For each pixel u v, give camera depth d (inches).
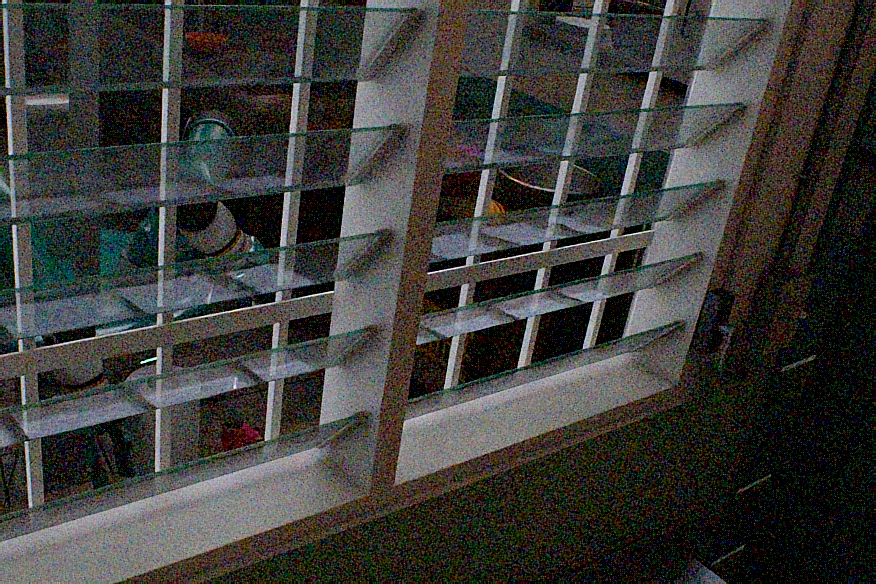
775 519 61.75
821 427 58.97
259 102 137.46
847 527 58.35
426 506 42.40
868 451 56.46
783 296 51.18
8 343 64.30
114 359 67.49
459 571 46.49
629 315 56.63
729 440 59.34
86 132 64.73
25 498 85.63
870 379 55.74
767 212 49.81
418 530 42.83
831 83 48.19
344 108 144.44
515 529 48.00
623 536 55.99
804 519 59.88
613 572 55.76
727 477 61.69
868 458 56.52
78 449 84.94
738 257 50.01
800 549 60.44
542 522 49.37
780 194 49.85
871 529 56.98
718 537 65.29
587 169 127.51
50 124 70.81
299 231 141.79
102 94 182.44
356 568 41.23
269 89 162.77
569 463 48.43
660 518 58.07
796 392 76.00
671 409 52.71
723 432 58.27
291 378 135.90
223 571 36.35
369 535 40.77
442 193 118.62
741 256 50.12
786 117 46.90
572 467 48.79
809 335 105.88
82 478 86.63
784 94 46.30
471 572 47.22
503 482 45.41
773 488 61.56
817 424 59.18
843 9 45.88
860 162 97.78
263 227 145.90
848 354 56.72
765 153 47.69
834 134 50.69
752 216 49.02
